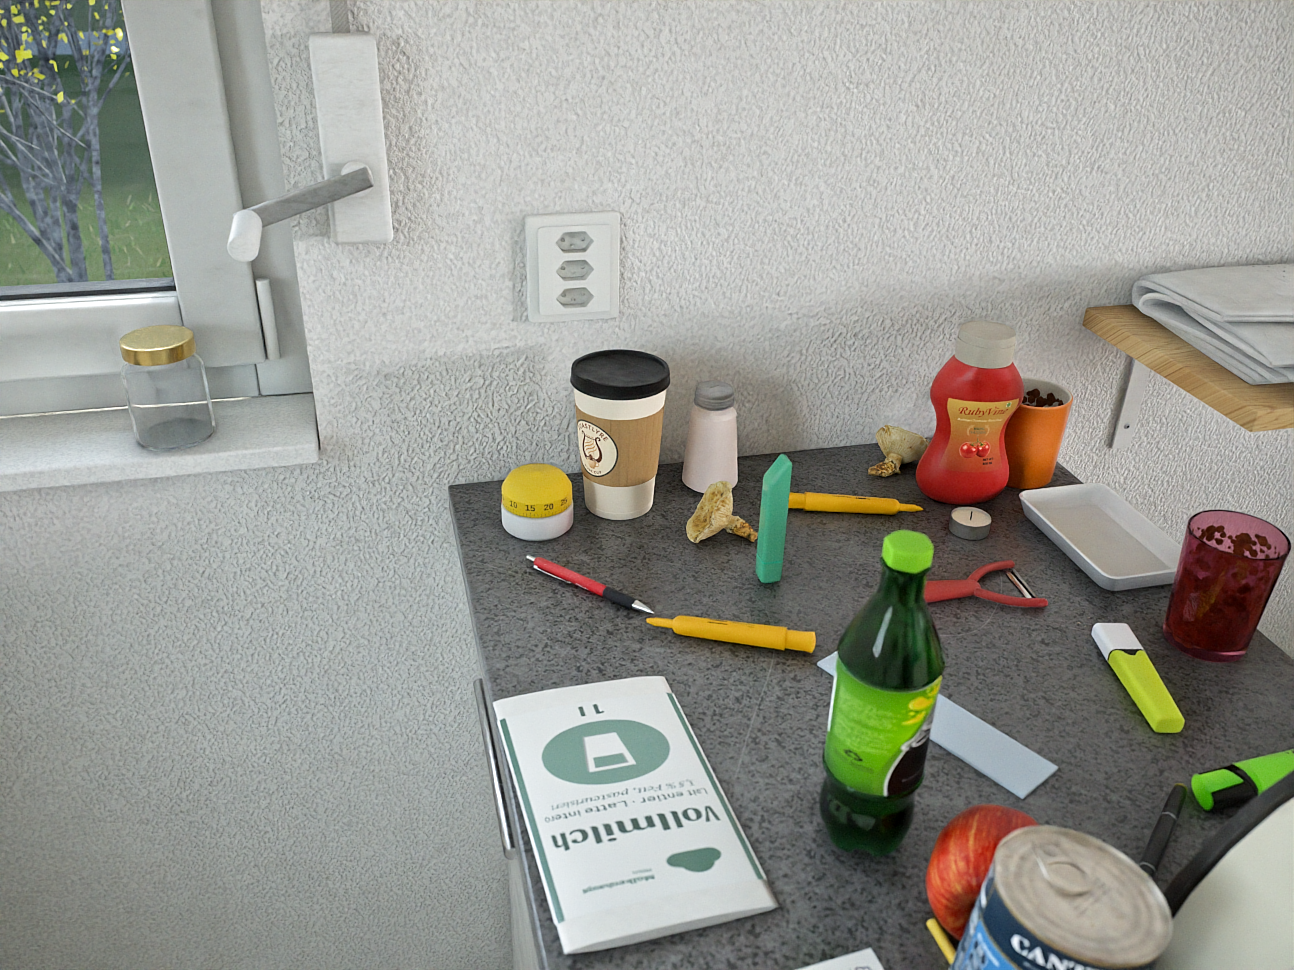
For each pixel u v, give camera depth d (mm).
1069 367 1272
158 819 1264
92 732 1187
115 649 1146
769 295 1135
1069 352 1262
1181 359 1110
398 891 1410
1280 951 567
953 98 1081
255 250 868
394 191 994
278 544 1134
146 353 993
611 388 1009
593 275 1065
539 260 1045
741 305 1132
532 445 1151
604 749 800
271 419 1104
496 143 996
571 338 1104
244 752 1248
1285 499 1462
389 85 951
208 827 1287
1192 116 1155
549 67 975
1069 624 961
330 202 936
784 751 816
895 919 689
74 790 1217
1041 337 1242
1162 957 630
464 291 1054
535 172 1016
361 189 936
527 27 955
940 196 1128
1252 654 931
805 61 1028
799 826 753
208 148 1004
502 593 980
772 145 1059
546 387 1123
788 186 1083
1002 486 1122
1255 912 584
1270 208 1234
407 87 955
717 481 1127
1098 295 1234
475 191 1011
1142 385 1303
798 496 1108
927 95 1073
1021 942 544
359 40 900
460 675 1271
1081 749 826
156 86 970
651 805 755
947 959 665
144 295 1074
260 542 1128
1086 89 1111
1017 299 1210
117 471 1025
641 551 1044
